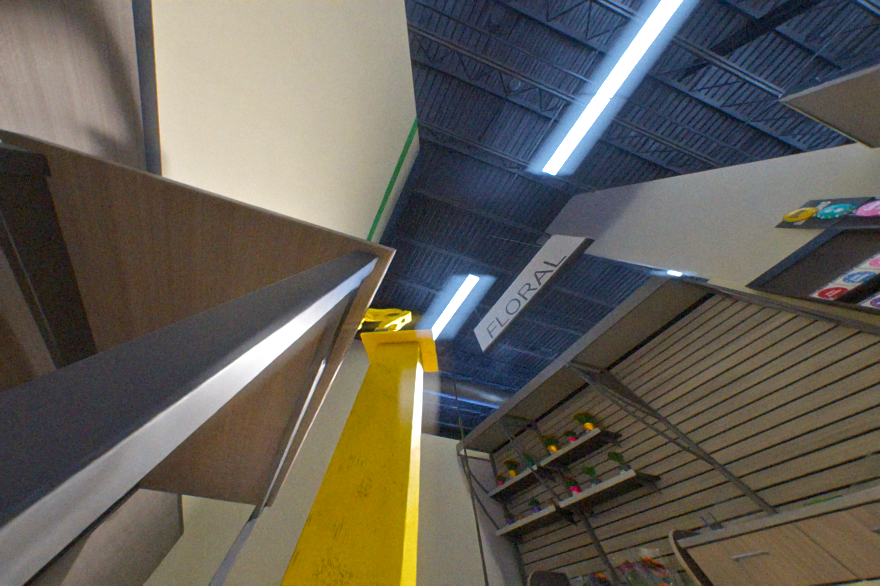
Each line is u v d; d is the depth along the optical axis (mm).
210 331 100
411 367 420
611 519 1808
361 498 224
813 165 1772
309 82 777
